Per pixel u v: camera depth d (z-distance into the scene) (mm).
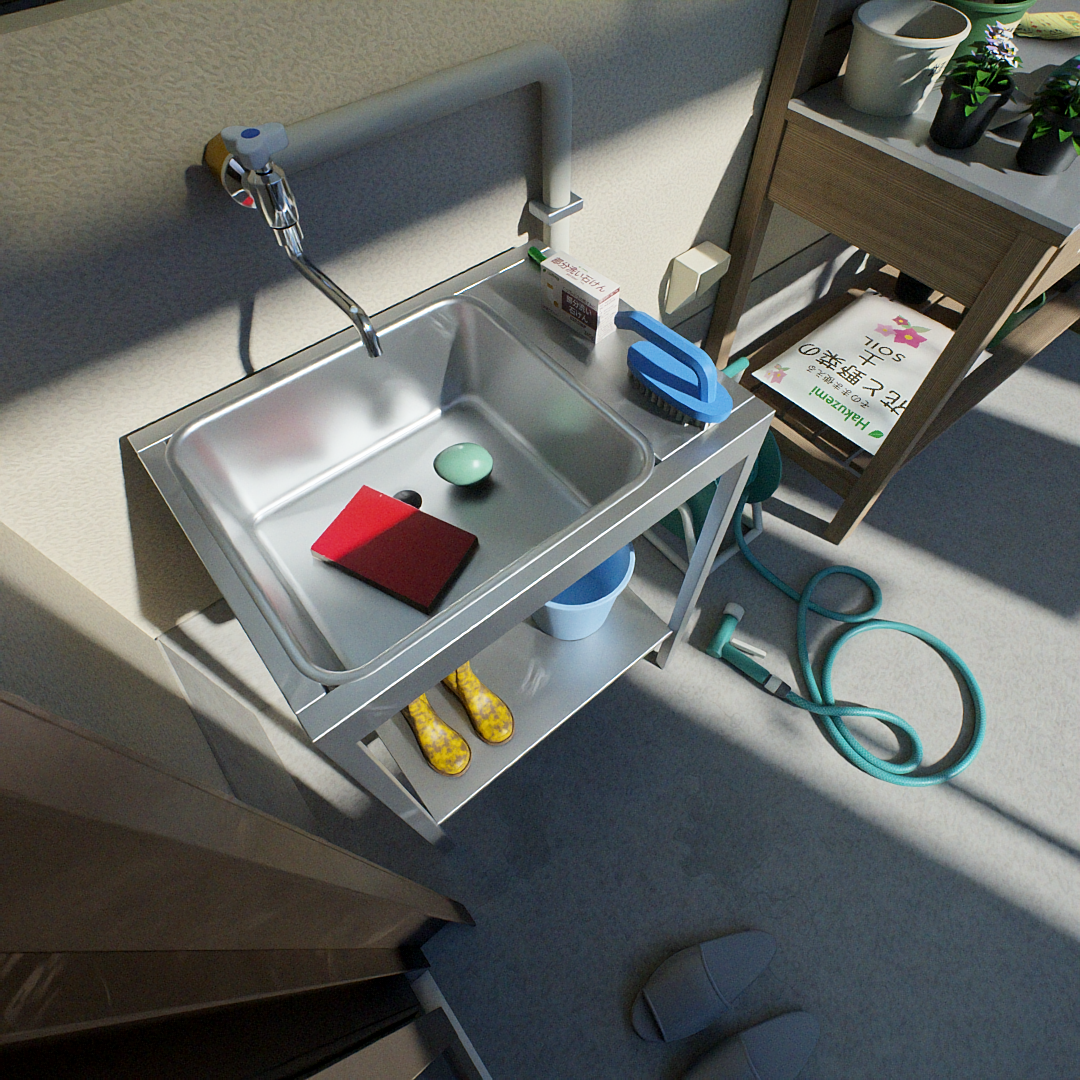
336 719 532
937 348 1478
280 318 768
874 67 945
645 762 1246
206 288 690
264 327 763
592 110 860
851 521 1428
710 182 1122
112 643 798
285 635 572
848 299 1687
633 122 919
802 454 1446
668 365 710
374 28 628
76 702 599
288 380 753
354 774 626
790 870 1142
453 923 1104
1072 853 1152
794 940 1085
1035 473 1618
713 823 1185
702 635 1389
